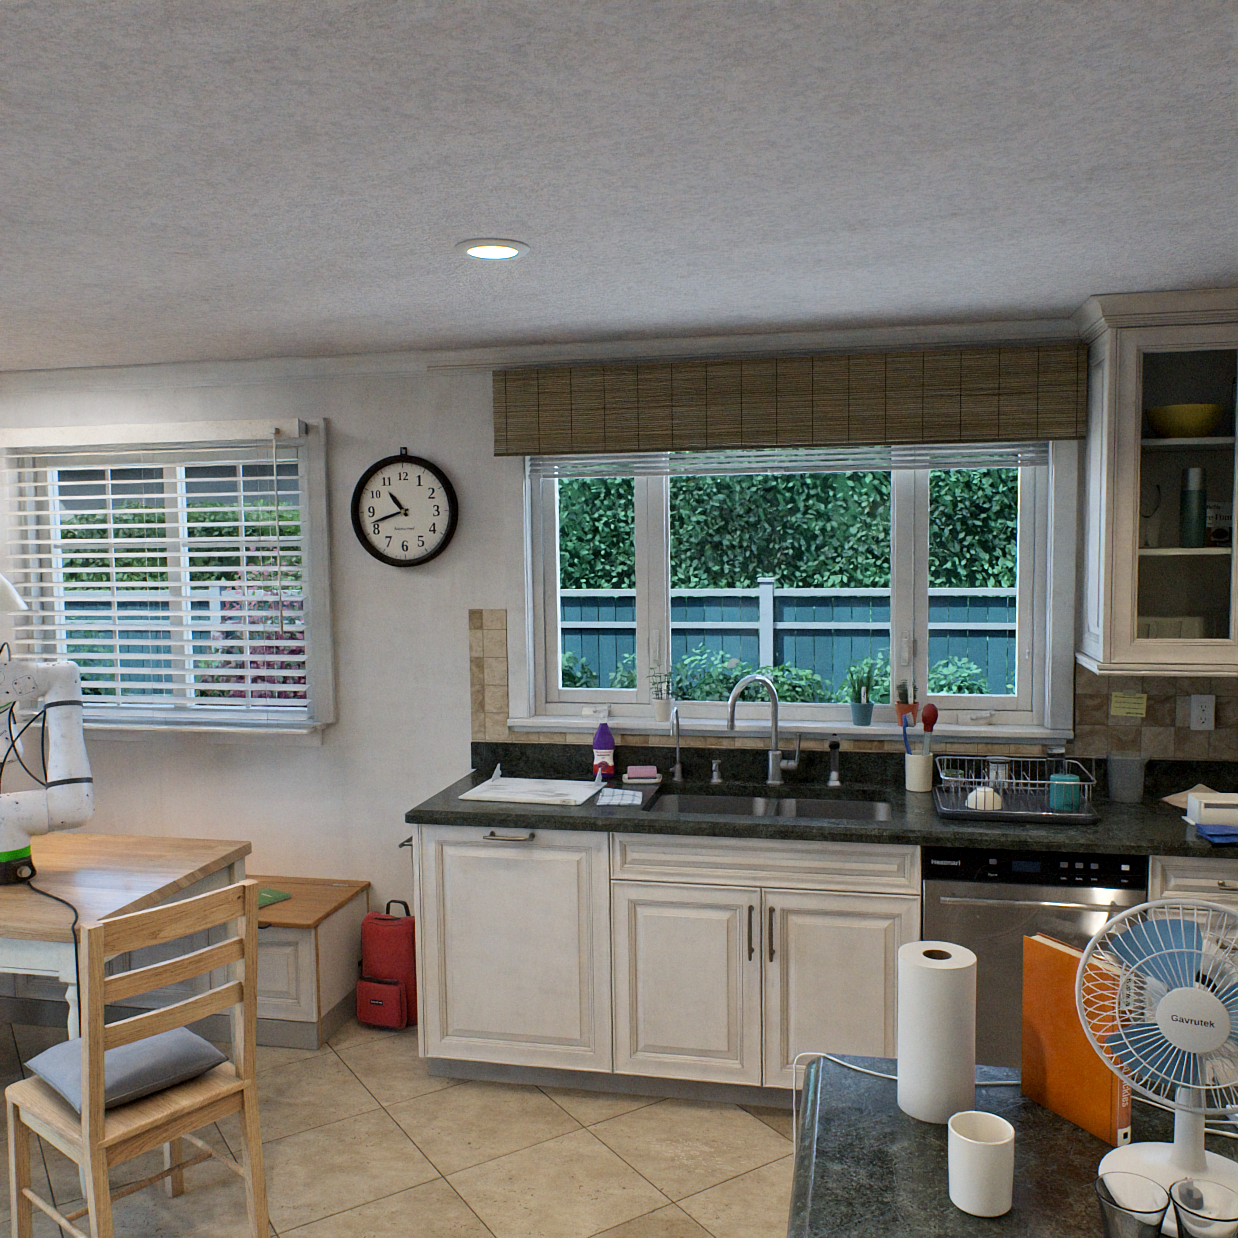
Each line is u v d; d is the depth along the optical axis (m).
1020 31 1.505
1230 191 2.237
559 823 3.403
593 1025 3.464
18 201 2.195
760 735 3.901
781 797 3.778
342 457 4.159
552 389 3.973
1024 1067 1.691
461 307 3.267
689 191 2.189
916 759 3.659
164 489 4.373
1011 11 1.446
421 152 1.947
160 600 4.229
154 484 4.269
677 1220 2.886
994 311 3.435
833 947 3.291
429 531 4.093
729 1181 3.057
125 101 1.703
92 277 2.835
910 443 3.659
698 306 3.299
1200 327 3.213
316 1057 3.820
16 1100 2.649
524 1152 3.214
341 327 3.552
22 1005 4.105
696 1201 2.968
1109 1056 1.548
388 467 4.106
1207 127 1.876
